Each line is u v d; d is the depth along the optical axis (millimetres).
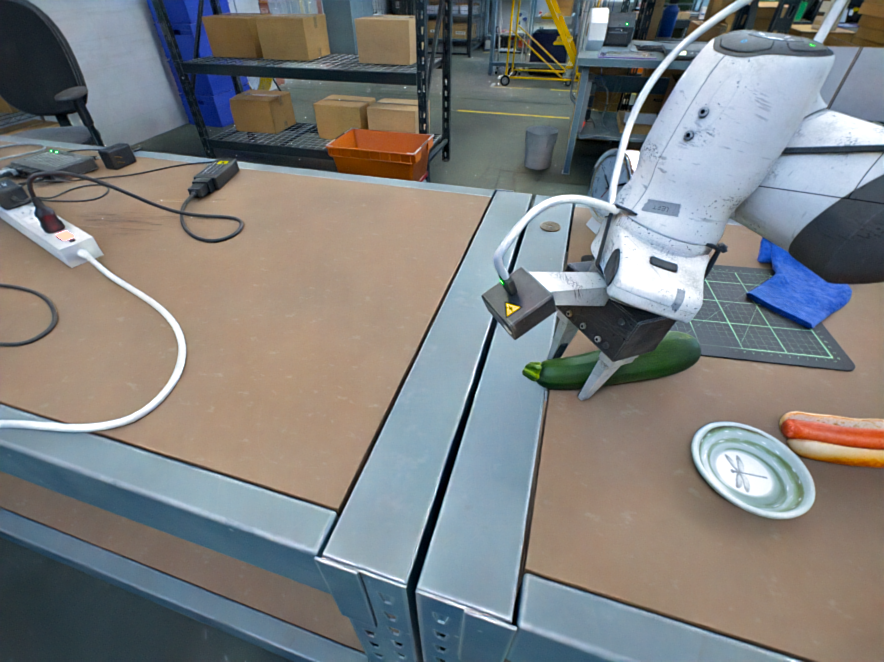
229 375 507
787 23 1555
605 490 391
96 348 547
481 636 345
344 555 352
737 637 307
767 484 384
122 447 435
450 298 619
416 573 372
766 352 521
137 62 3882
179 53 3078
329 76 2831
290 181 958
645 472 404
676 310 308
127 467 417
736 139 277
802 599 323
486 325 572
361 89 5590
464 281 651
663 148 306
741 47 267
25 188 949
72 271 686
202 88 4147
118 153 1019
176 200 889
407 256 707
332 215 826
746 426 414
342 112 3218
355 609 415
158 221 817
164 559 908
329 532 372
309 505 385
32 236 746
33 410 471
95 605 1108
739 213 354
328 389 488
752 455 406
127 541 938
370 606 400
